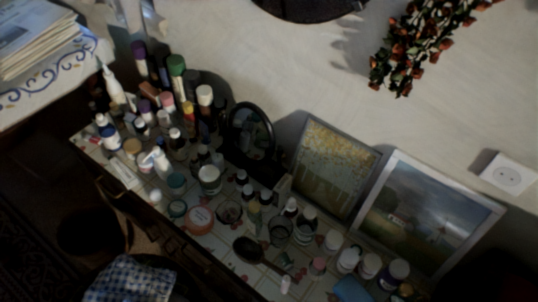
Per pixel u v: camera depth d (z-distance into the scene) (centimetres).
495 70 63.7
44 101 118.0
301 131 110.7
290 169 113.8
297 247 107.2
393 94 80.6
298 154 110.6
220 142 129.1
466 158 79.6
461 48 64.9
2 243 152.5
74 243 150.2
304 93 98.6
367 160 97.7
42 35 115.5
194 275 157.2
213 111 124.0
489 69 64.2
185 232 108.9
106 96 145.4
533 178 71.3
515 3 55.4
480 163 78.2
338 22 77.4
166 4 112.2
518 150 70.7
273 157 126.0
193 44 117.0
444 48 62.0
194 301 107.9
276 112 112.5
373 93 83.8
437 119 77.7
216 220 111.4
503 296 82.6
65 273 155.3
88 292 99.8
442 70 69.9
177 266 114.0
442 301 101.6
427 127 80.7
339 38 79.9
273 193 108.9
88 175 184.8
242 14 94.1
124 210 152.0
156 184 118.2
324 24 80.0
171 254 135.8
